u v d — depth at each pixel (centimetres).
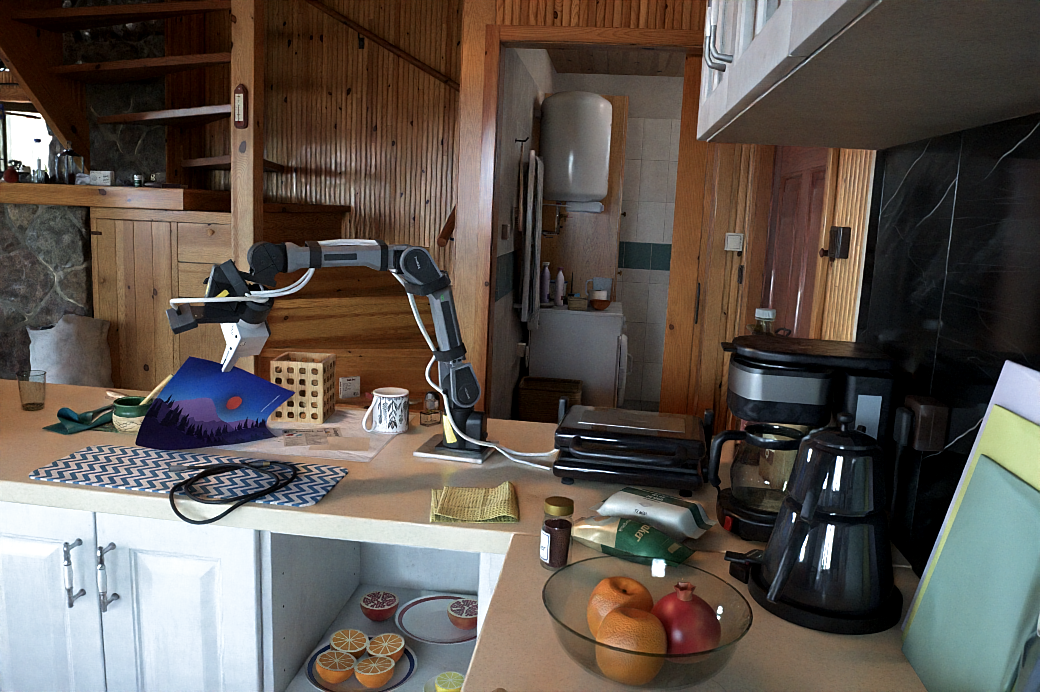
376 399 176.6
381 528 129.6
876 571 100.7
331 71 485.6
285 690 146.9
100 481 138.5
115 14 378.1
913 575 117.1
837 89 85.8
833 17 56.5
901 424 113.8
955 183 113.7
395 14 475.7
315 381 182.9
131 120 434.8
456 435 164.7
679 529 123.2
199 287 403.5
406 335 439.1
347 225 499.6
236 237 369.2
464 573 187.2
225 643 138.9
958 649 83.5
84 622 141.8
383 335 429.6
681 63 525.3
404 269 152.8
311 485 142.4
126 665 142.2
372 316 423.5
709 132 139.0
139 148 462.3
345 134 490.8
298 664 153.3
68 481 137.6
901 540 125.4
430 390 412.5
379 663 149.2
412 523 129.0
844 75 77.4
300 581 151.9
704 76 147.3
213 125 499.7
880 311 143.2
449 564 187.3
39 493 136.4
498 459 163.7
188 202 395.7
